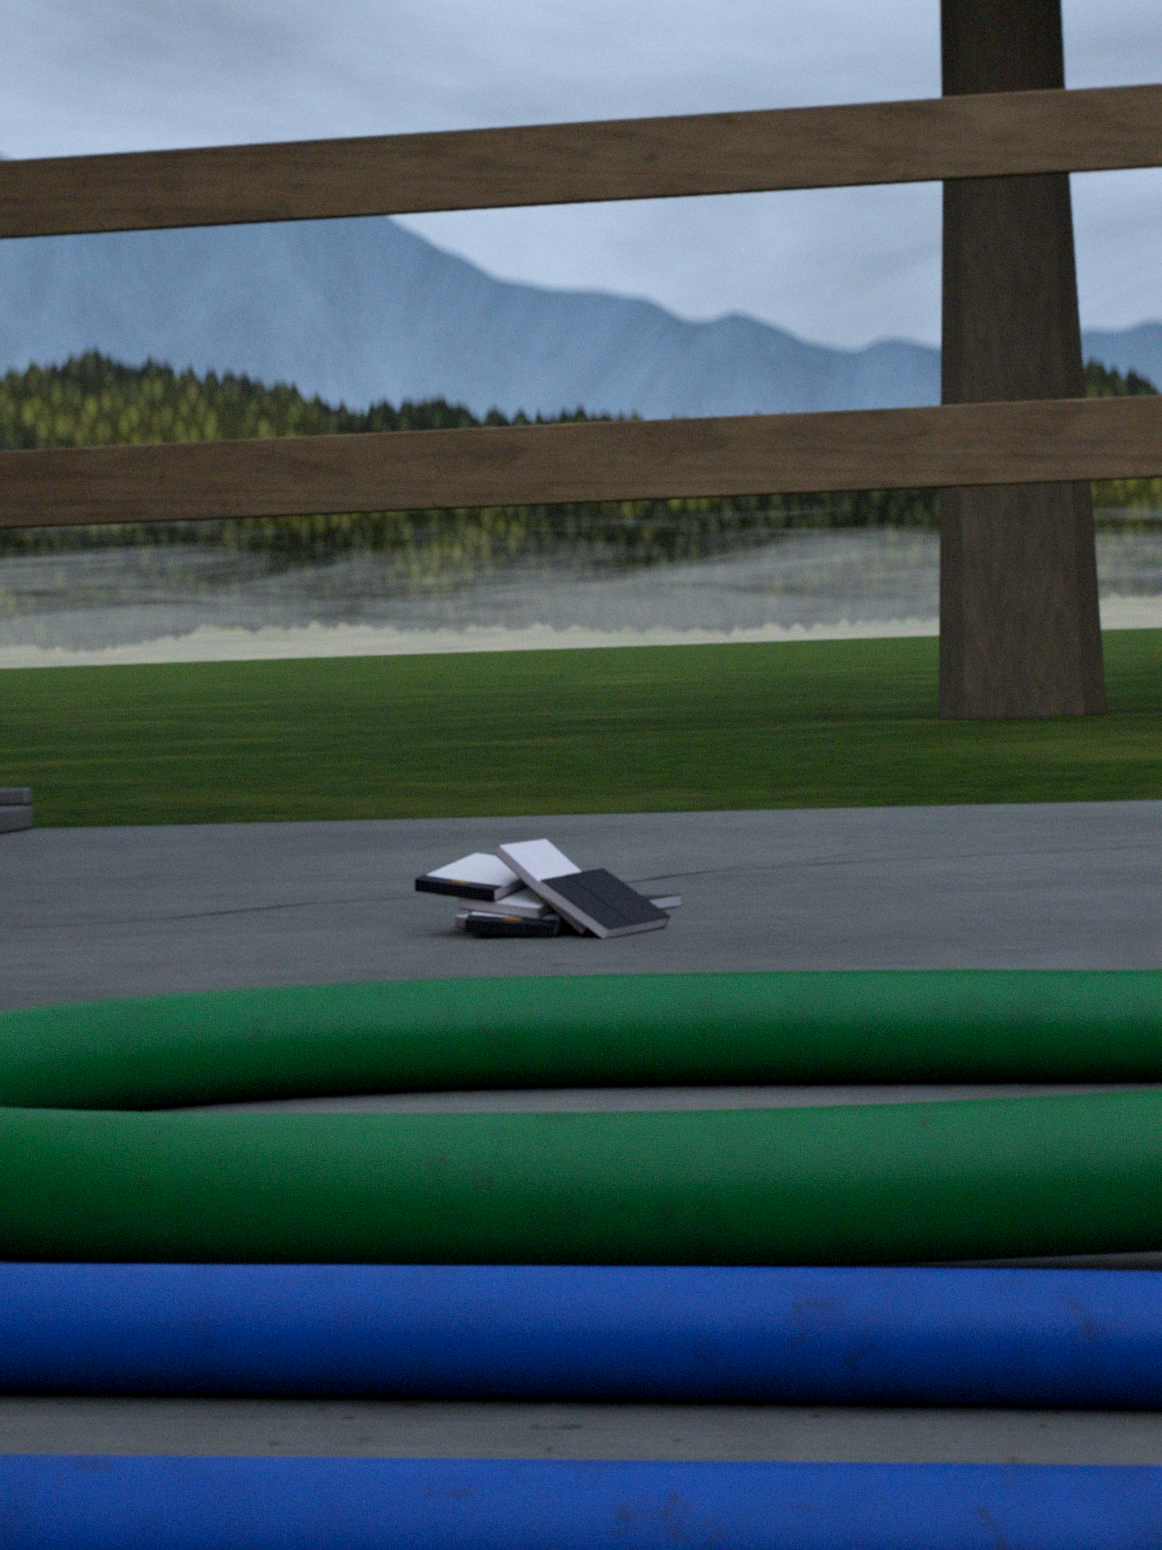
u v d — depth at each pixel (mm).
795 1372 1111
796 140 5395
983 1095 1861
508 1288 1137
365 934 3068
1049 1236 1328
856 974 1923
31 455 5670
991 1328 1097
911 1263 1372
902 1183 1331
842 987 1913
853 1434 1082
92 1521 879
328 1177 1378
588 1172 1355
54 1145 1422
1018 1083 1905
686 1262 1360
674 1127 1360
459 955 2824
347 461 5563
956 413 5363
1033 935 2822
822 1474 856
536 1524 857
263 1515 871
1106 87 5297
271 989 1948
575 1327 1126
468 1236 1366
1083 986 1886
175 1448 1096
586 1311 1126
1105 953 2644
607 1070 1936
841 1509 846
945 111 5347
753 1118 1360
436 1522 862
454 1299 1139
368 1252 1382
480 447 5518
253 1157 1389
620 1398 1136
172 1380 1161
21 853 4582
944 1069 1901
